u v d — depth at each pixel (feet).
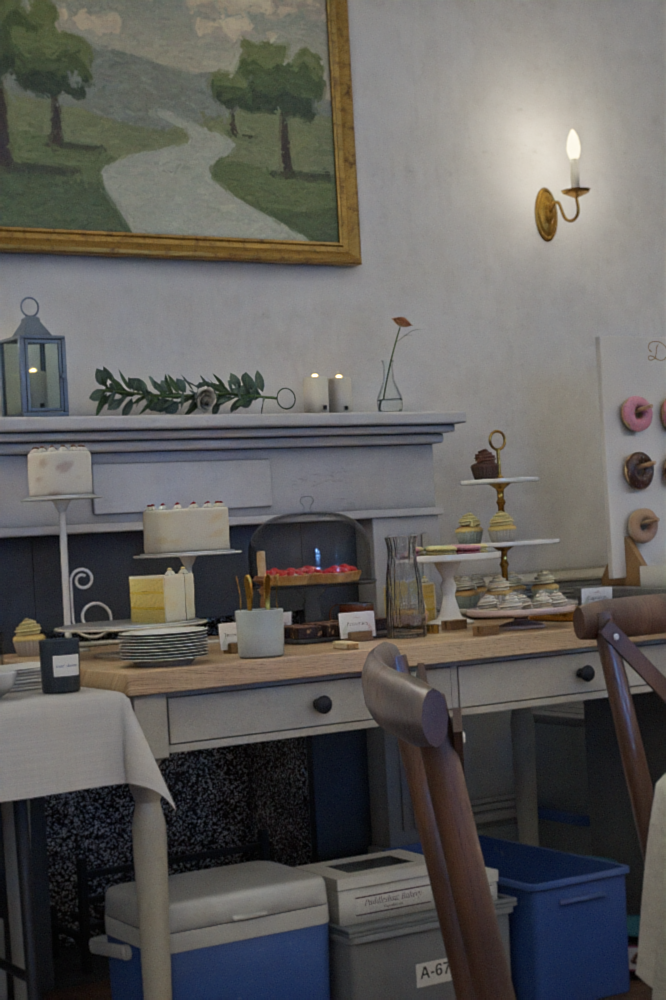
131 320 13.185
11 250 12.556
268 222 13.765
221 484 13.122
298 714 10.282
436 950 10.983
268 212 13.769
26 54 12.734
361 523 13.981
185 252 13.281
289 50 13.934
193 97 13.454
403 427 13.794
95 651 11.566
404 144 14.591
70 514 12.504
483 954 4.052
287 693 10.249
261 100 13.777
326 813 13.805
